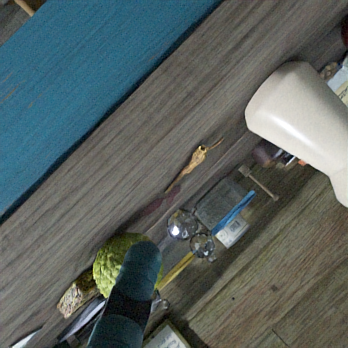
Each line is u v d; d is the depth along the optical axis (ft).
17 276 0.518
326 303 2.280
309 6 0.581
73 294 0.821
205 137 0.735
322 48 1.023
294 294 2.348
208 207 2.054
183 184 0.984
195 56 0.529
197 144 0.728
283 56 0.714
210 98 0.548
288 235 2.411
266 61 0.639
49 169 0.635
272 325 2.341
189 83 0.522
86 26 0.681
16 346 0.880
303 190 2.471
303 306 2.299
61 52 0.682
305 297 2.320
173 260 2.543
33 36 0.703
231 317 2.390
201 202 1.916
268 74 0.735
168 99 0.524
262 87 0.752
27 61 0.694
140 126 0.525
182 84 0.524
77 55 0.672
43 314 0.867
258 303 2.376
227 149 1.119
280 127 0.753
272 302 2.362
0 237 0.537
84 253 0.701
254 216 2.498
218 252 2.500
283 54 0.700
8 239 0.533
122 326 0.301
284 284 2.367
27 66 0.692
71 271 0.736
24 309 0.676
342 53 1.564
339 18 0.864
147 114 0.526
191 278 2.504
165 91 0.527
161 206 0.984
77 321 1.485
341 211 2.379
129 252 0.372
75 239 0.575
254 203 2.511
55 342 1.626
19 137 0.662
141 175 0.583
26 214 0.535
